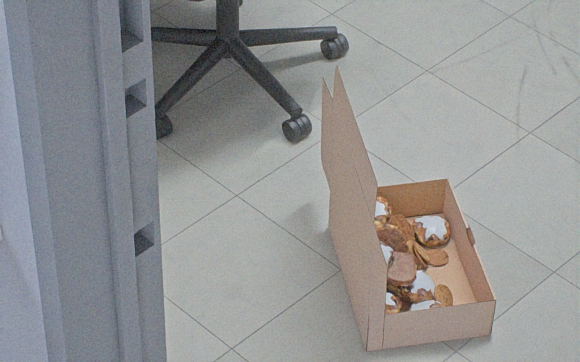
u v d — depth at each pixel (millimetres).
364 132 3553
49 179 1709
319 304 3167
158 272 1950
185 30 3636
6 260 1893
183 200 3381
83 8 1612
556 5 3915
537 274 3239
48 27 1589
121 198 1799
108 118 1710
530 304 3177
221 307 3157
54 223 1753
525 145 3530
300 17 3861
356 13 3877
